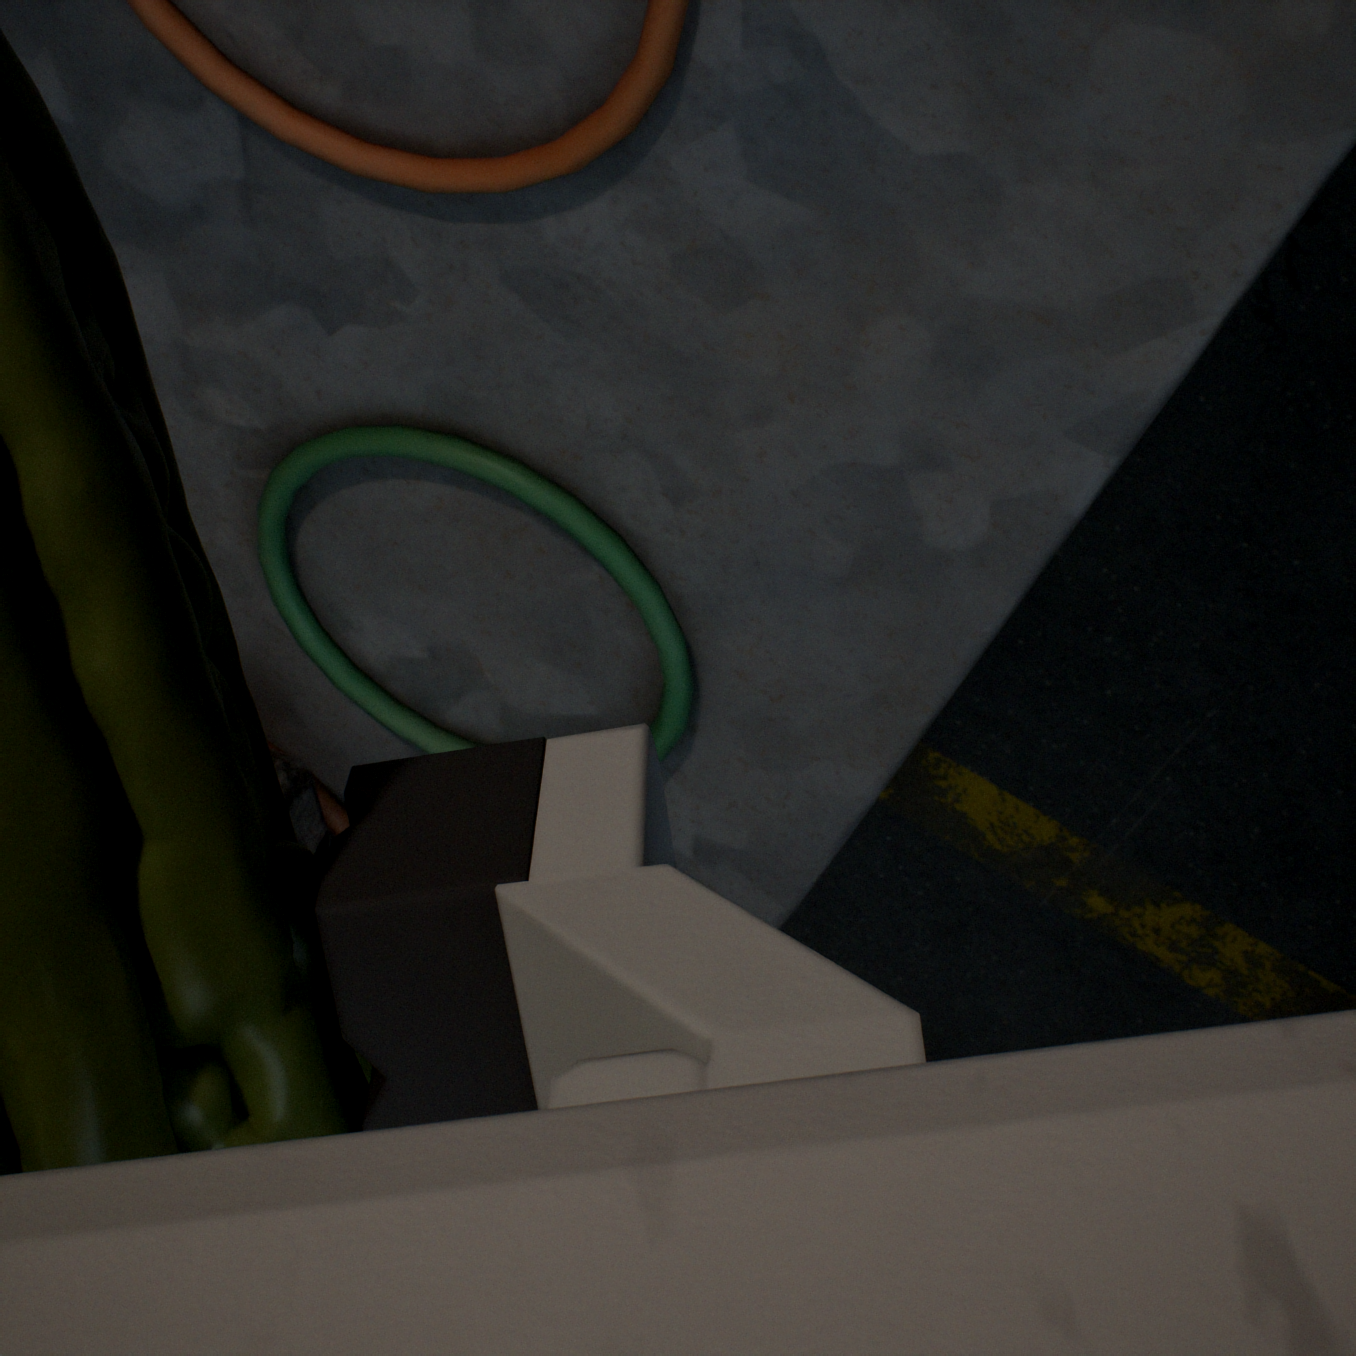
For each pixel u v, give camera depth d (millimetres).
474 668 452
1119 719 1623
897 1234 76
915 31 325
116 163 400
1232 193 323
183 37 371
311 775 475
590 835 121
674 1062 101
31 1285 80
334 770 491
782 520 395
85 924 108
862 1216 77
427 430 412
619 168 360
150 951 113
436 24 355
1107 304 342
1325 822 1613
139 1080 113
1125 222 332
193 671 111
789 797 441
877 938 1881
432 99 365
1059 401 357
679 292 371
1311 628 1507
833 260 356
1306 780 1594
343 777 491
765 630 414
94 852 108
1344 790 1587
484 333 393
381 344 404
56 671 107
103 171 402
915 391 366
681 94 347
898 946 1878
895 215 346
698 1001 105
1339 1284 72
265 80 375
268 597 461
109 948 110
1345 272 1330
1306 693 1544
